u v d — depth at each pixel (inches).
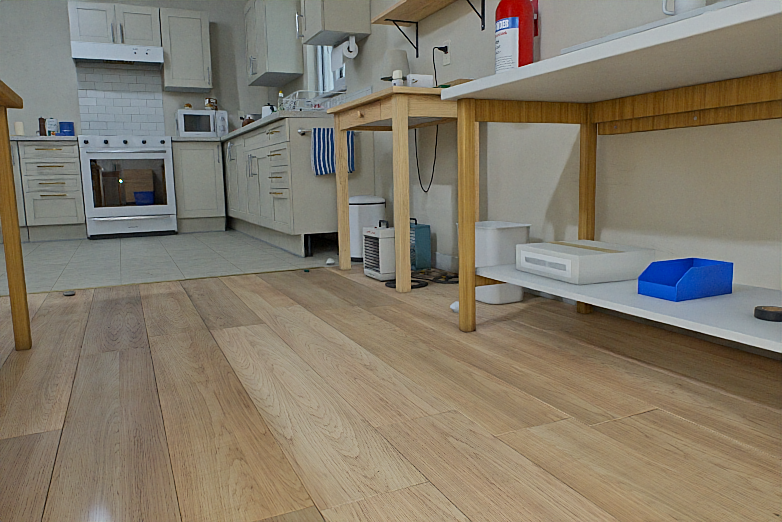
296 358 64.52
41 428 47.61
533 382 55.37
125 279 119.90
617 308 52.47
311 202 145.38
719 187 64.84
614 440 43.07
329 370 60.24
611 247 66.52
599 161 80.68
